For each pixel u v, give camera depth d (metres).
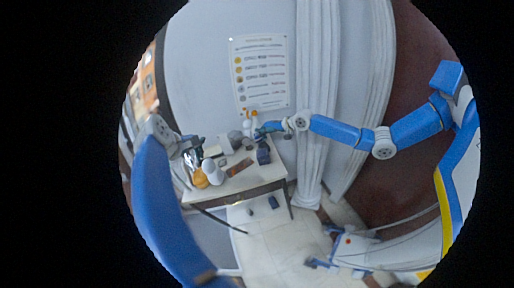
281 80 0.564
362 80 0.442
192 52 0.211
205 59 0.289
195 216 0.704
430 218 0.186
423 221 0.231
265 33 0.345
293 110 0.738
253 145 0.564
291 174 1.156
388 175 0.535
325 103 0.424
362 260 0.336
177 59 0.168
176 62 0.174
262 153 0.432
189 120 0.415
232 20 0.211
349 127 0.341
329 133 0.355
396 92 0.364
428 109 0.134
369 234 0.519
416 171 0.341
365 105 0.453
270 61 0.467
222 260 0.424
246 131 0.555
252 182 0.373
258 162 0.428
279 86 0.582
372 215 0.690
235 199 0.390
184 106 0.355
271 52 0.435
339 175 0.886
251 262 0.503
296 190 1.020
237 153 0.507
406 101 0.329
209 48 0.262
